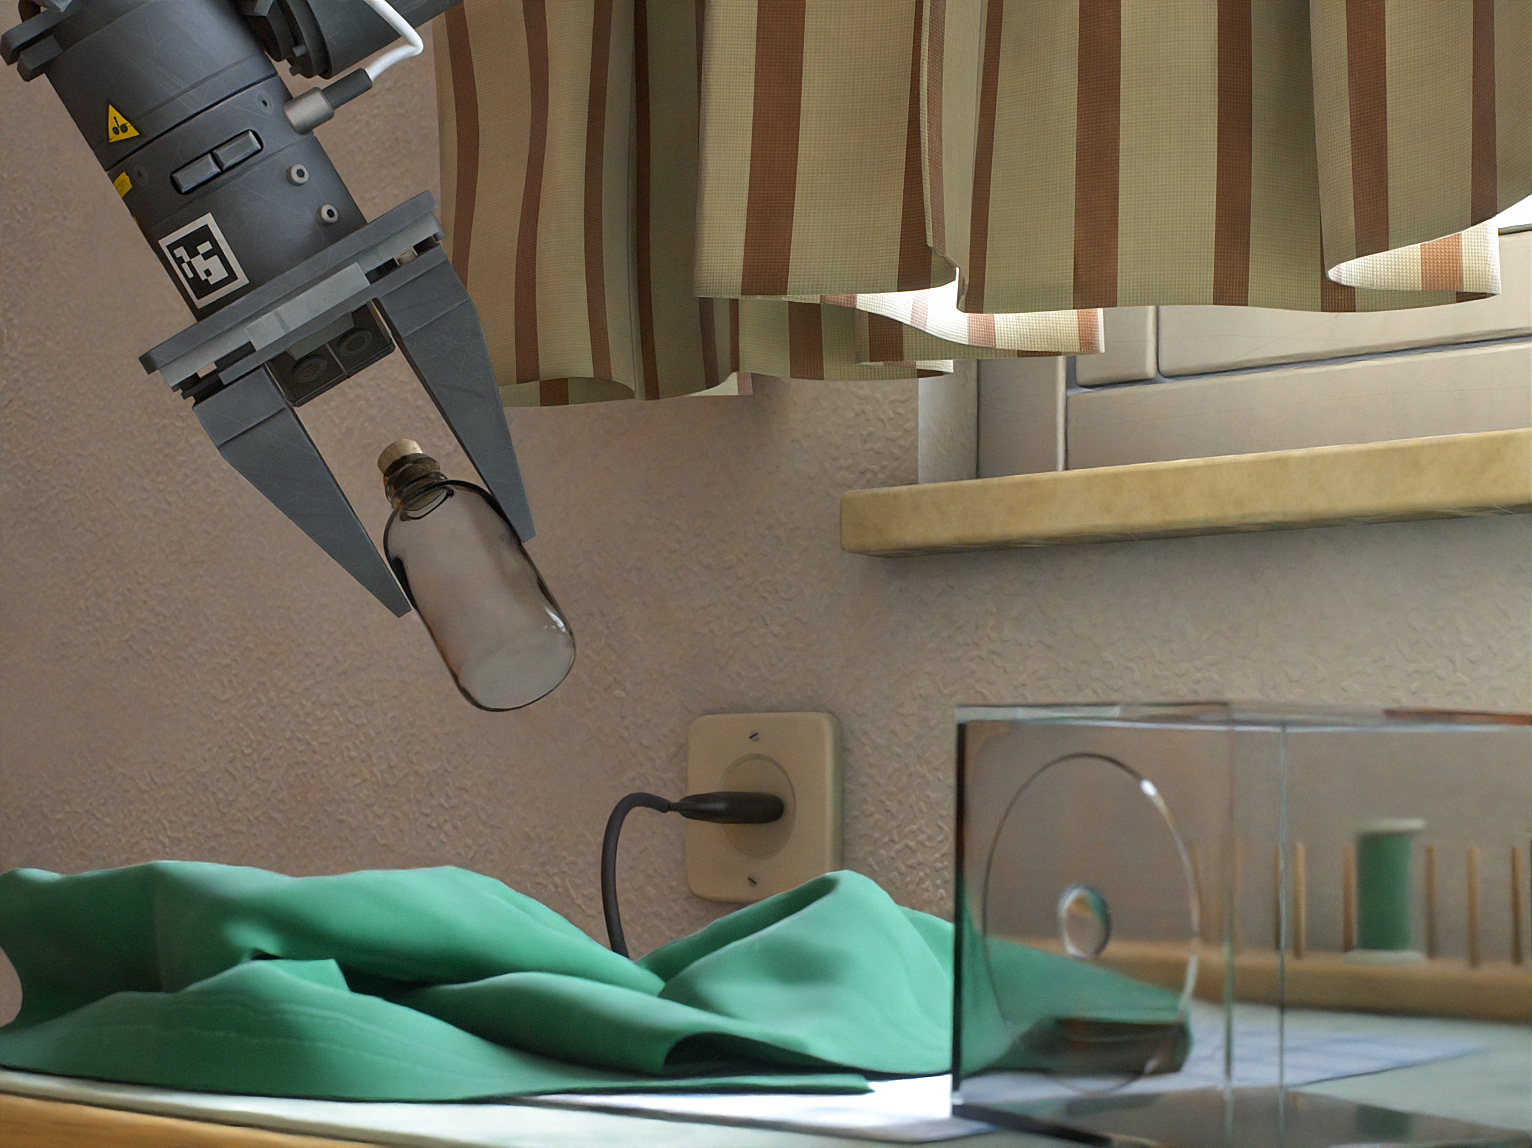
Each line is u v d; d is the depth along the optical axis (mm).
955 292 959
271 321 777
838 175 883
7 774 1481
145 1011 532
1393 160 789
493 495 809
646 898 1151
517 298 1008
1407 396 974
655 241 1081
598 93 1001
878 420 1086
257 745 1337
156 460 1412
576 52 995
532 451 1221
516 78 1024
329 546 794
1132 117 870
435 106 1285
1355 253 797
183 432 1398
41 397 1489
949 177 823
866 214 877
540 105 1009
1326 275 824
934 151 814
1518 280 953
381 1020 518
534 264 1000
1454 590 912
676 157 1073
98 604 1437
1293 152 879
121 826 1407
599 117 1002
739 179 889
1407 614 923
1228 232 866
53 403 1480
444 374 795
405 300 787
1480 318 961
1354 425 987
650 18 1085
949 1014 592
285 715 1324
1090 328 989
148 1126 496
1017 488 1001
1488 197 754
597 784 1176
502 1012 544
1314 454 919
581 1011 528
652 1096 503
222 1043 517
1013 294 891
